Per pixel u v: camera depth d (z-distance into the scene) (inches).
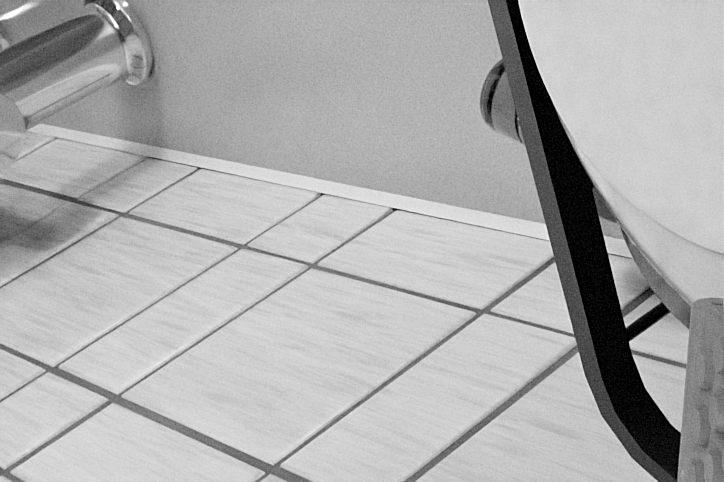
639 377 15.59
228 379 24.36
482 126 25.32
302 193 30.21
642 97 9.07
